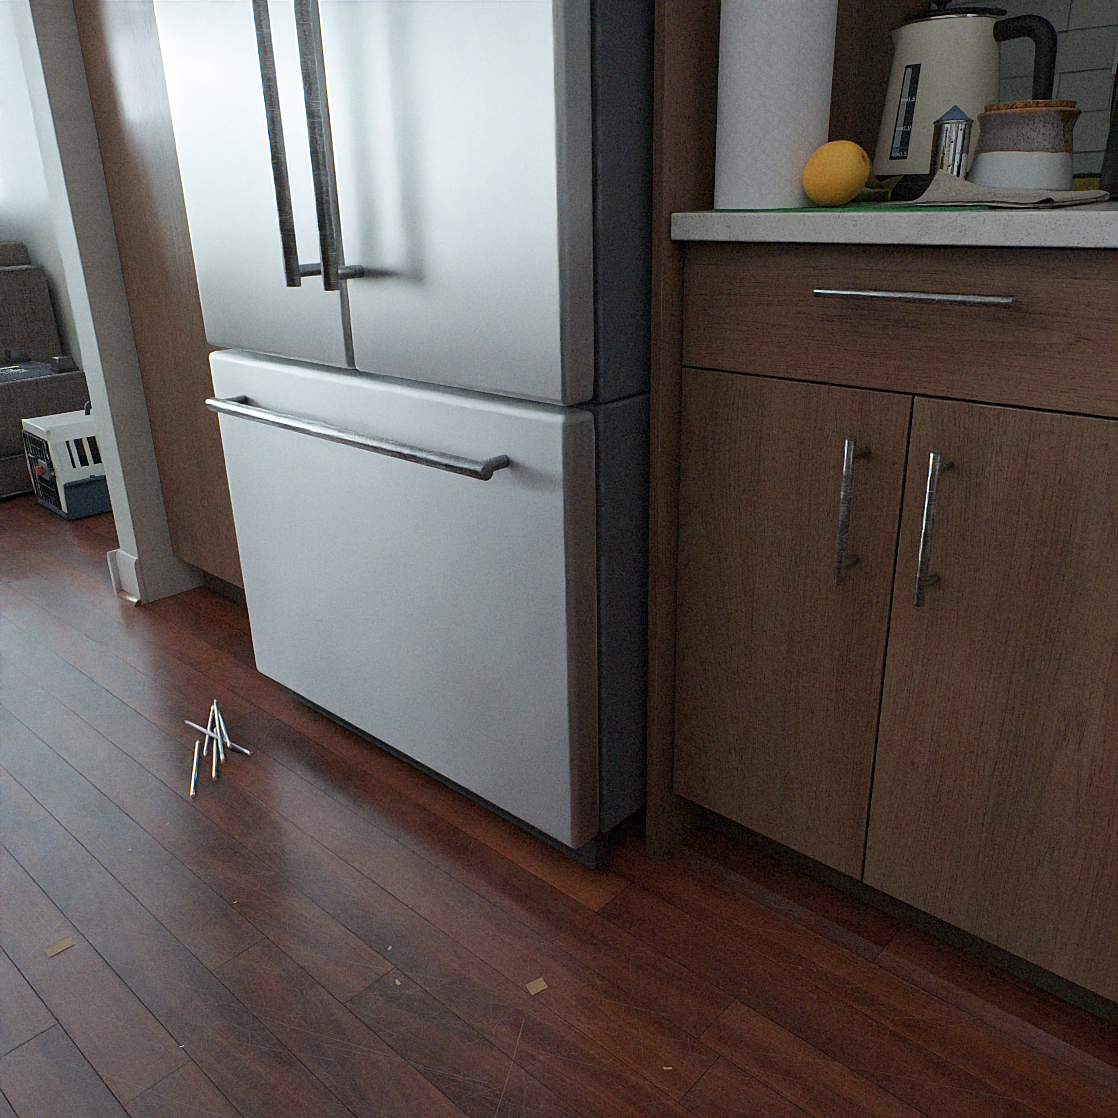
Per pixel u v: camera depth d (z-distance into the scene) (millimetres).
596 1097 1088
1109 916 1041
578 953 1290
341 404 1441
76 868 1483
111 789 1676
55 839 1551
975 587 1039
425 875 1443
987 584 1030
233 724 1867
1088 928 1061
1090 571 956
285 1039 1174
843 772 1224
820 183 1035
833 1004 1200
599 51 1041
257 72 1354
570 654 1251
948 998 1205
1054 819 1052
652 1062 1129
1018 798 1074
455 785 1614
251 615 1838
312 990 1244
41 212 3876
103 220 2152
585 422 1161
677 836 1492
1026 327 933
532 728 1345
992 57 1217
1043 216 872
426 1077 1119
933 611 1080
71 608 2412
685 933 1319
